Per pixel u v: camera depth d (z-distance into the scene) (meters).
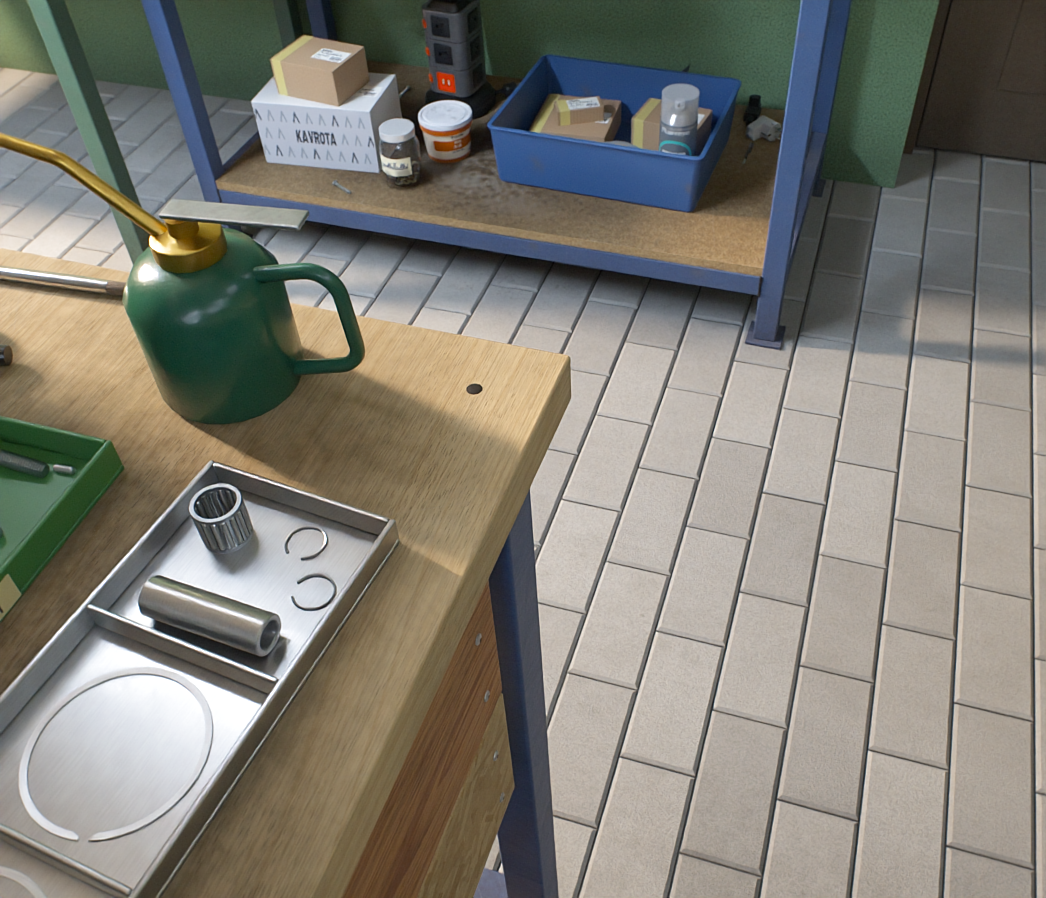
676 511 1.590
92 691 0.411
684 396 1.767
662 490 1.621
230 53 2.495
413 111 2.177
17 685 0.400
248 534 0.459
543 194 1.933
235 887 0.357
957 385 1.759
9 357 0.556
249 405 0.513
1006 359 1.799
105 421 0.524
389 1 2.260
